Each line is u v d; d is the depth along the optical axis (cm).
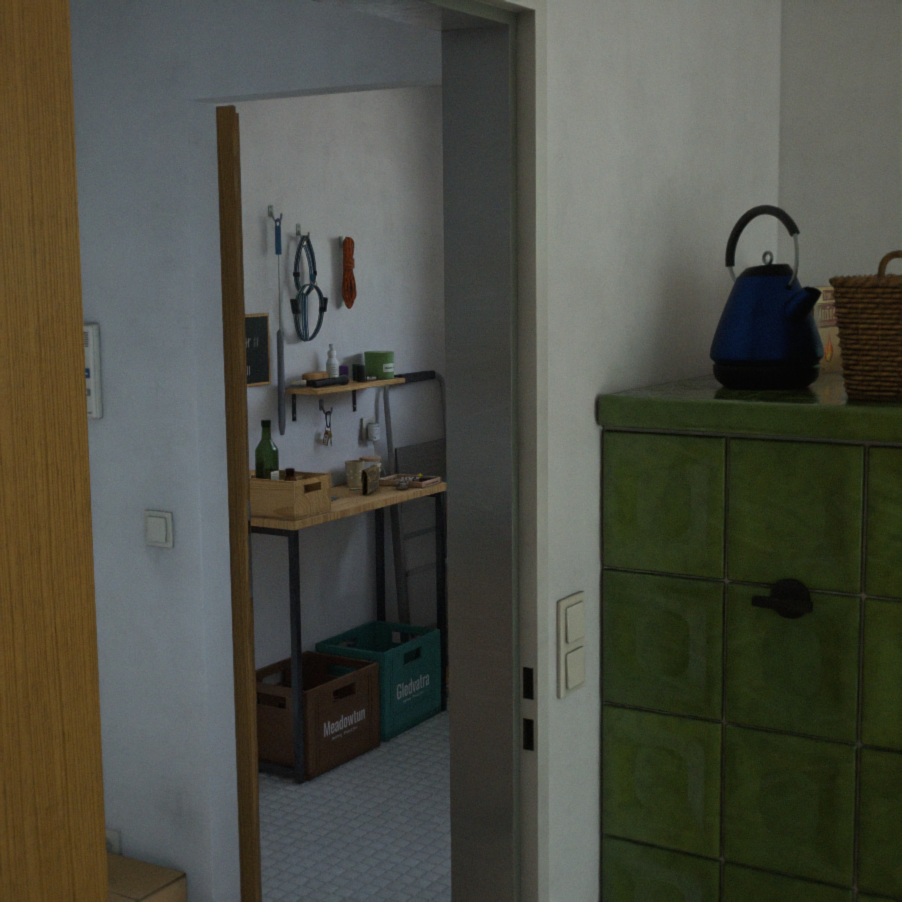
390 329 549.9
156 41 307.6
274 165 485.1
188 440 315.9
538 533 209.1
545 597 212.2
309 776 467.4
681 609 222.6
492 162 203.4
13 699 115.7
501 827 215.5
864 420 201.7
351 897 382.1
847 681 209.4
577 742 225.6
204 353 314.6
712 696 220.8
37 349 117.7
